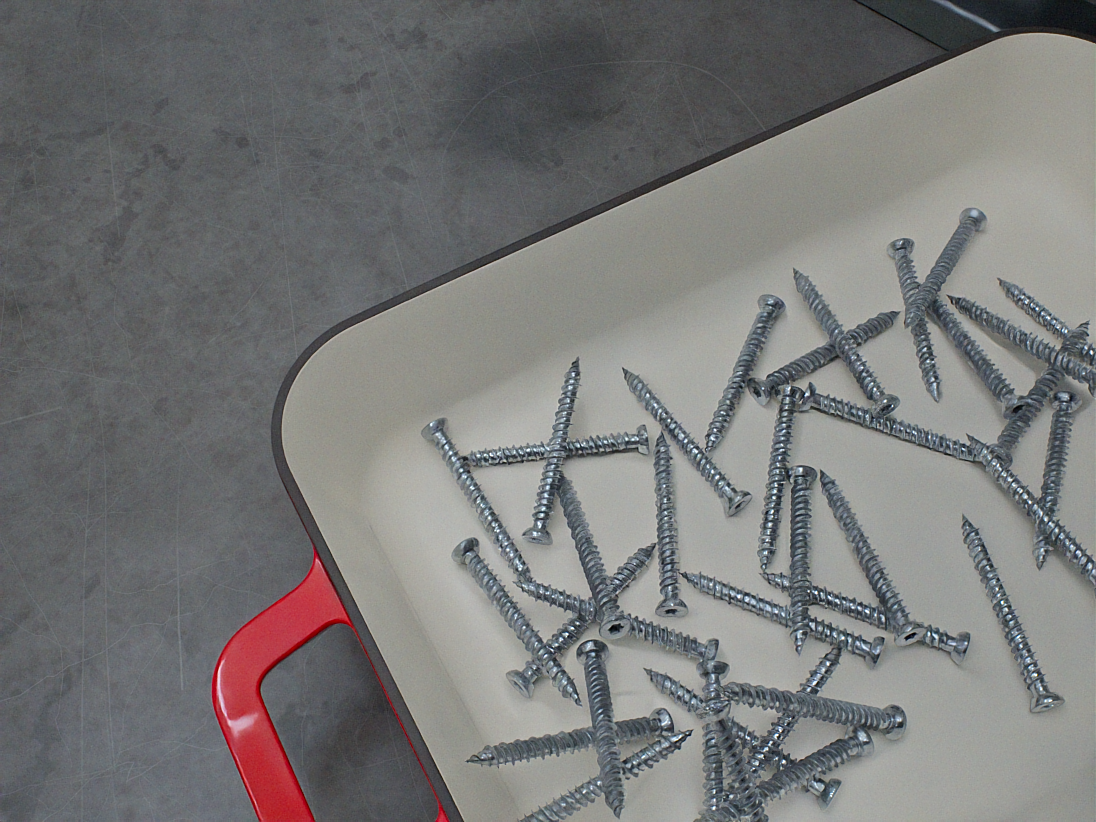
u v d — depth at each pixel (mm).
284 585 416
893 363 453
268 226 494
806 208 462
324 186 505
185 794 381
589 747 383
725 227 448
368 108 527
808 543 409
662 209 429
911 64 537
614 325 450
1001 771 377
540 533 408
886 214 482
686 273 452
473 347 424
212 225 495
